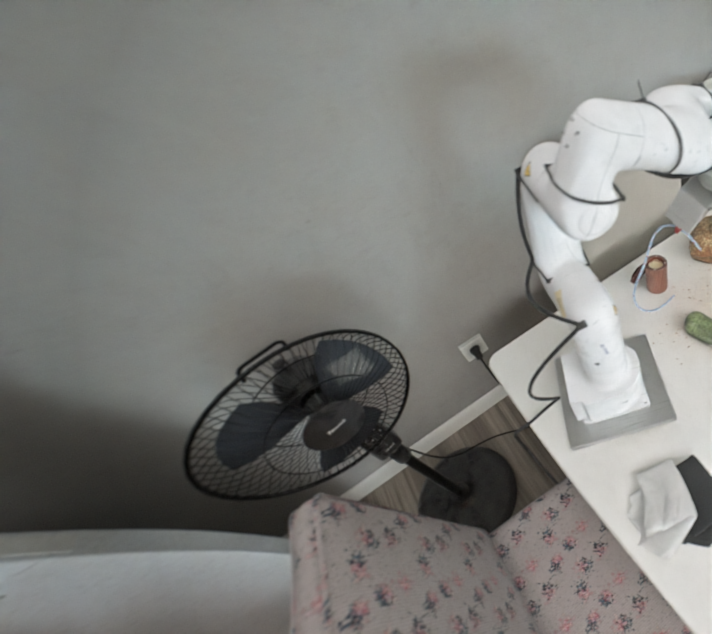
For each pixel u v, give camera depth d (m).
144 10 0.543
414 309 1.136
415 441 1.417
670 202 1.456
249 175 0.698
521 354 0.880
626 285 1.001
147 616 0.681
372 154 0.840
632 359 0.755
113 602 0.630
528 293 0.603
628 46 1.152
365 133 0.806
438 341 1.261
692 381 0.813
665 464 0.679
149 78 0.571
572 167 0.422
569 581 0.802
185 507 0.952
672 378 0.821
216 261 0.730
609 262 1.377
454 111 0.921
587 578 0.805
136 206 0.628
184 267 0.704
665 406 0.764
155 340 0.735
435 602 0.539
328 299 0.934
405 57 0.780
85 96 0.552
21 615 0.565
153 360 0.750
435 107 0.884
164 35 0.560
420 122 0.879
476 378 1.476
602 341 0.612
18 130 0.542
